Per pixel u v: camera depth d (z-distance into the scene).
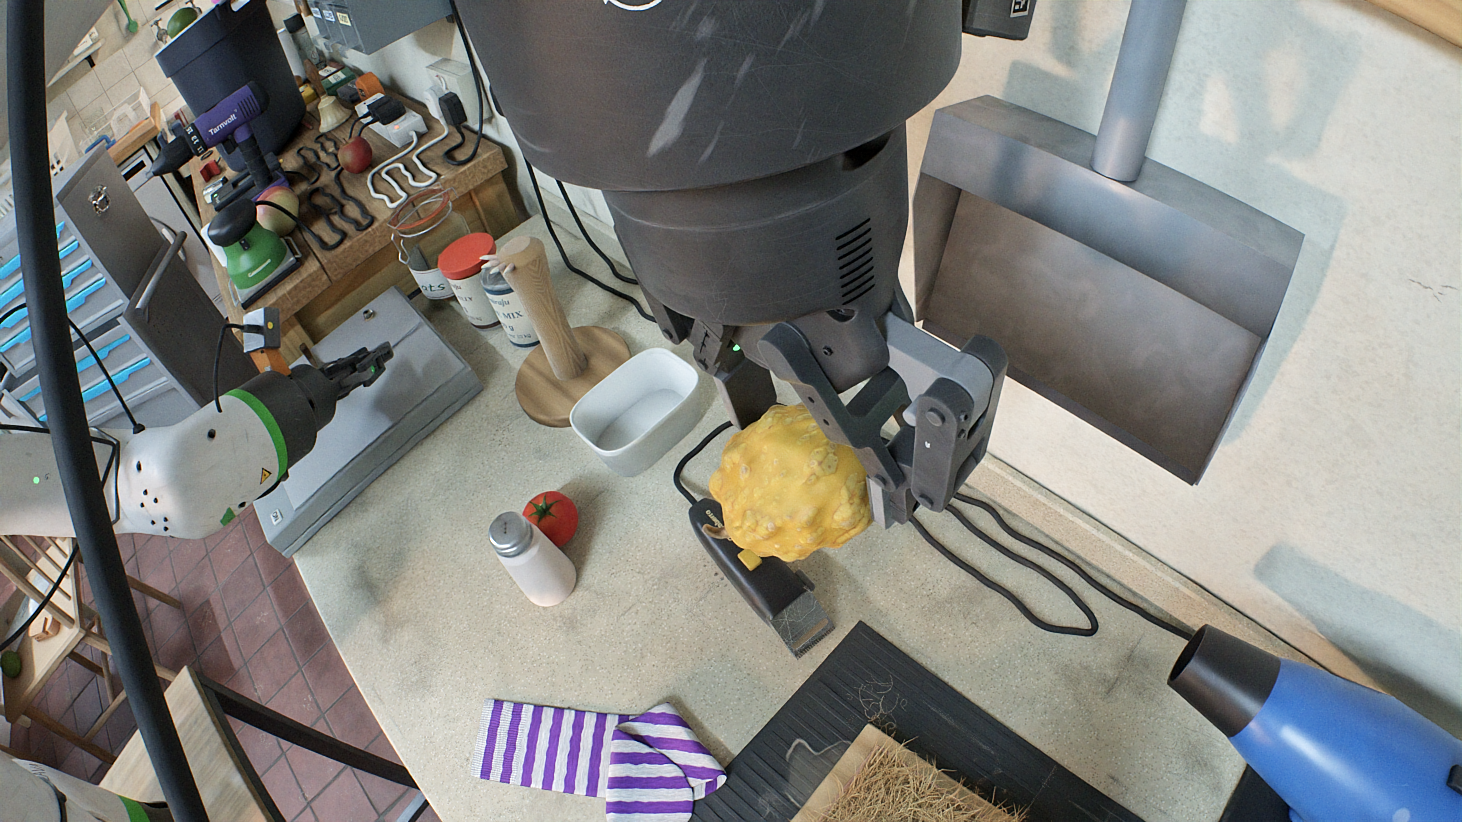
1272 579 0.483
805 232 0.135
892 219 0.152
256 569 1.450
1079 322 0.420
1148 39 0.246
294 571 1.452
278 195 0.796
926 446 0.180
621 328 0.831
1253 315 0.283
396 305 0.815
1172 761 0.500
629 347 0.810
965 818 0.456
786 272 0.142
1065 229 0.329
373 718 1.234
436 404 0.721
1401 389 0.315
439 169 0.903
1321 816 0.340
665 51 0.086
